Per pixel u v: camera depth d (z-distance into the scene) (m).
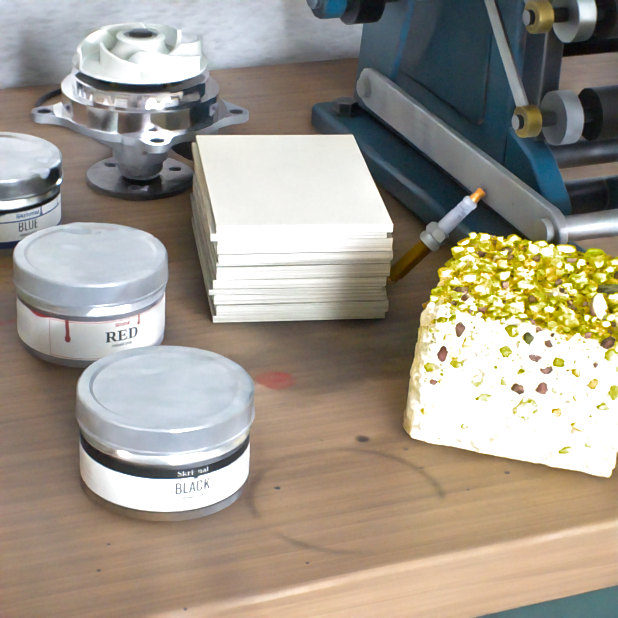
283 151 1.079
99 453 0.808
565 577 0.836
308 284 0.998
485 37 1.082
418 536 0.813
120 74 1.109
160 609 0.753
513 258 0.926
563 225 0.971
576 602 0.904
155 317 0.954
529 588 0.829
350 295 1.006
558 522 0.830
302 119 1.308
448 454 0.881
